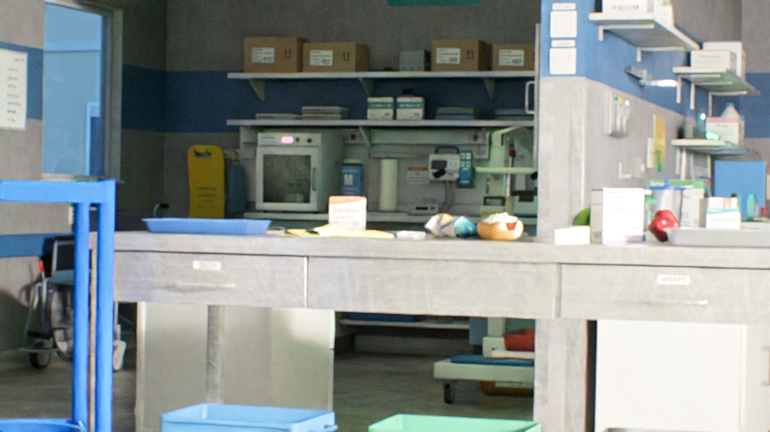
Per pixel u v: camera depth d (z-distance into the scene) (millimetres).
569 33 5681
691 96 8271
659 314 3774
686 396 5636
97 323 3404
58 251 9545
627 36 6284
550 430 5717
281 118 10759
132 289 4170
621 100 6140
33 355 9312
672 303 3728
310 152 10412
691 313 3752
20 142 9485
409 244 3933
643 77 6664
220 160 11114
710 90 8854
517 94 10555
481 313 3901
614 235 3971
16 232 9463
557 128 5704
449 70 10410
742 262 3700
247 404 6497
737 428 5585
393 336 10811
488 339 8000
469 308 3910
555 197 5707
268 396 6402
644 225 5741
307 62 10693
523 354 6225
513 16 10560
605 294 3811
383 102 10571
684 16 8014
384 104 10569
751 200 7938
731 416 5591
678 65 7846
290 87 11017
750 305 3713
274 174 10744
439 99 10710
